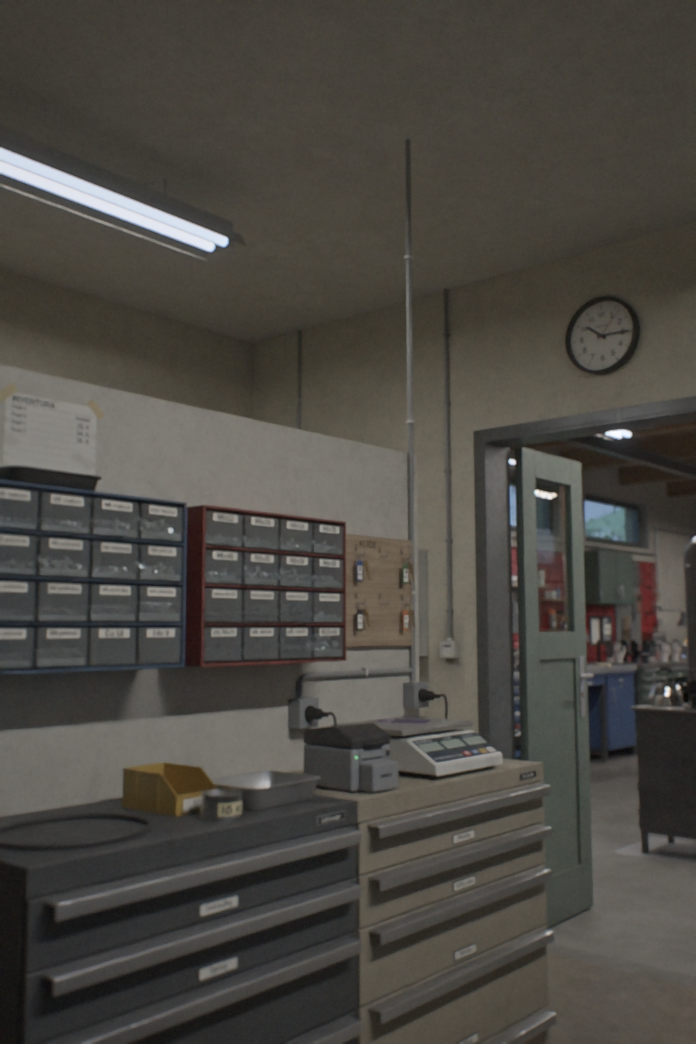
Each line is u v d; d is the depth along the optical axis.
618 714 9.471
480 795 2.348
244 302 4.512
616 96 2.769
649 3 2.357
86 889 1.519
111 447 2.100
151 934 1.604
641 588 11.653
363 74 2.656
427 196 3.408
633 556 11.525
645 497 11.897
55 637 1.795
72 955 1.492
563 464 4.573
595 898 4.654
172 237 3.389
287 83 2.699
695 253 3.614
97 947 1.526
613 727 9.373
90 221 3.611
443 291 4.333
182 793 1.988
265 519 2.222
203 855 1.700
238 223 3.632
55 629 1.796
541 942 2.435
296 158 3.130
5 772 1.863
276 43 2.514
